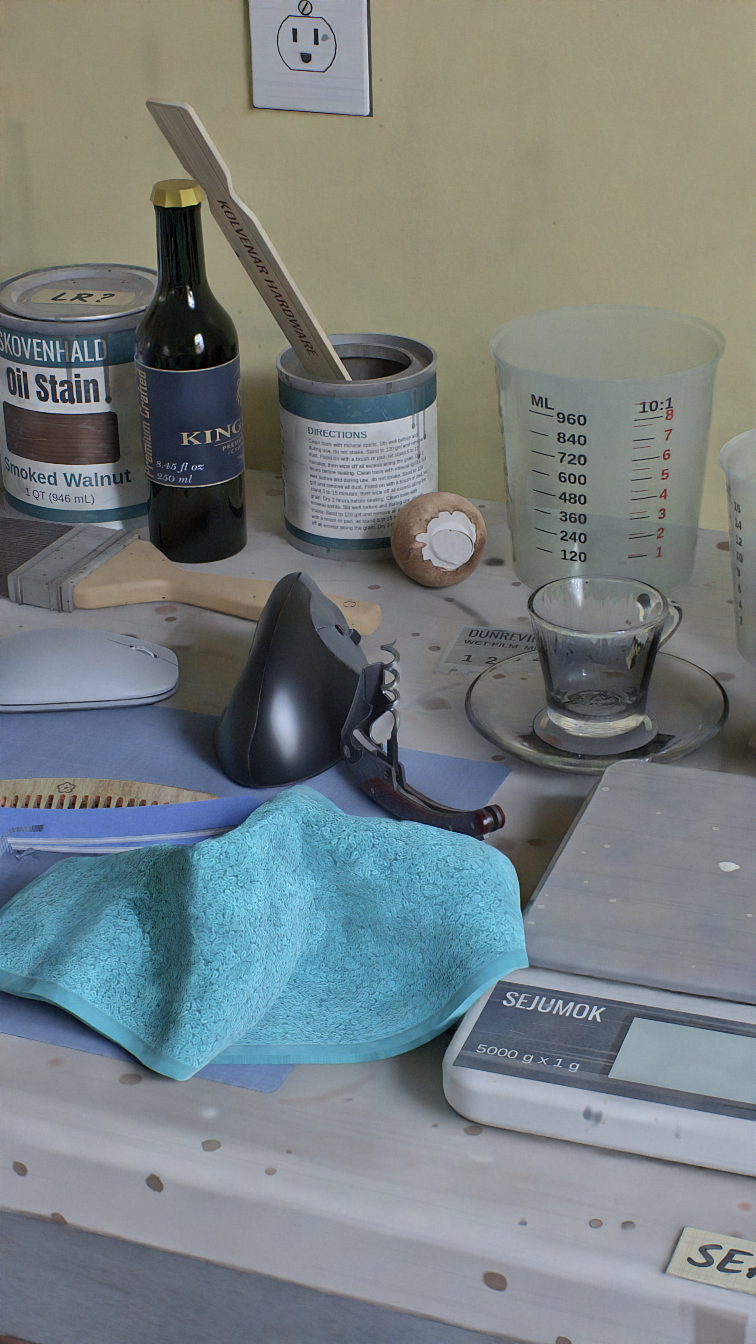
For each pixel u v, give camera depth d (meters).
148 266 1.459
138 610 1.274
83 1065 0.916
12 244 1.488
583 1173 0.851
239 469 1.315
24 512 1.376
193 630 1.250
